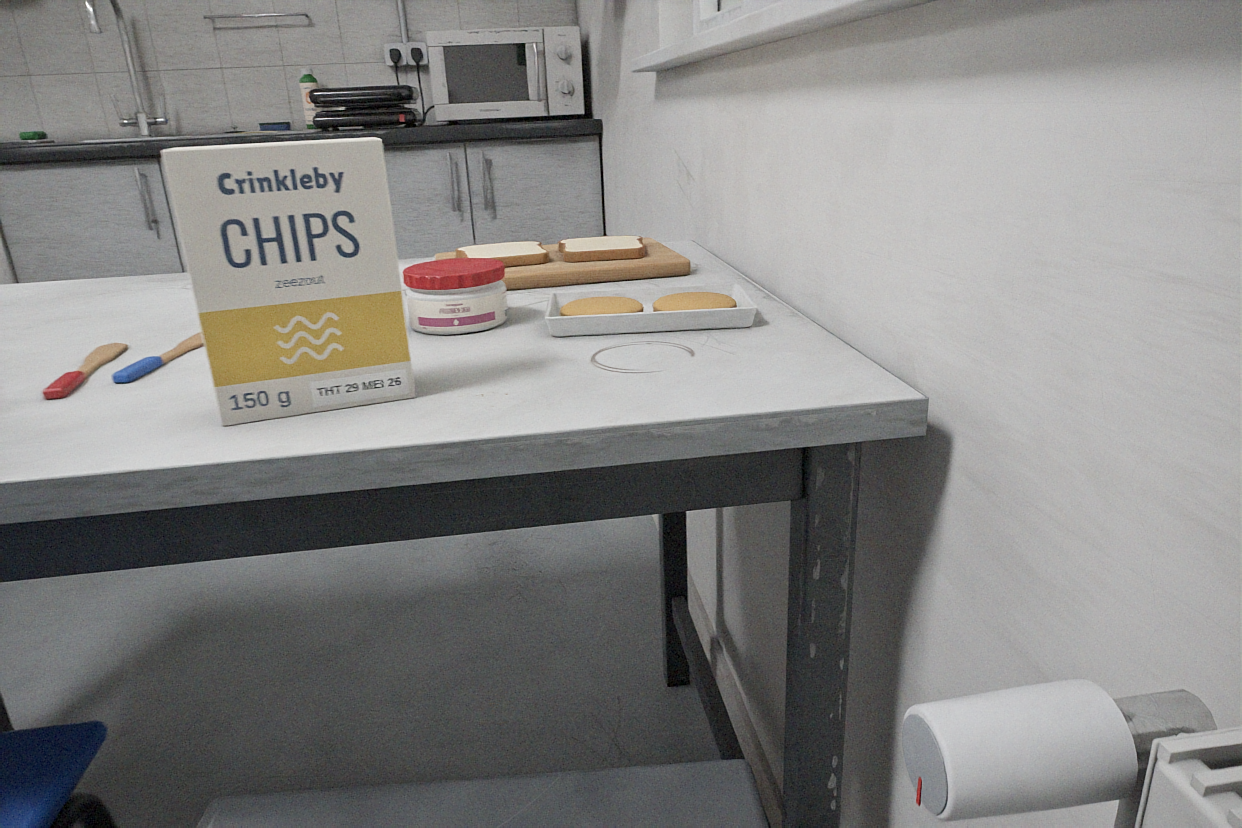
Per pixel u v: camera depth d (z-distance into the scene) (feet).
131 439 1.806
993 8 1.614
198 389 2.127
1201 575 1.228
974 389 1.803
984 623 1.846
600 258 3.301
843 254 2.451
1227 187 1.126
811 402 1.842
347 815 2.017
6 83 8.919
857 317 2.390
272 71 9.236
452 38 8.174
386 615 5.503
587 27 8.537
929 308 1.968
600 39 7.584
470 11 9.316
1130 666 1.395
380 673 4.932
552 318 2.422
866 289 2.312
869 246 2.268
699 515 4.946
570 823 1.966
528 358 2.264
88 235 7.774
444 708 4.617
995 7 1.608
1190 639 1.260
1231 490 1.162
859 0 1.825
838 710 2.231
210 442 1.768
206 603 5.735
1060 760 0.959
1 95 8.949
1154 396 1.289
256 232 1.759
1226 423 1.161
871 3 1.812
